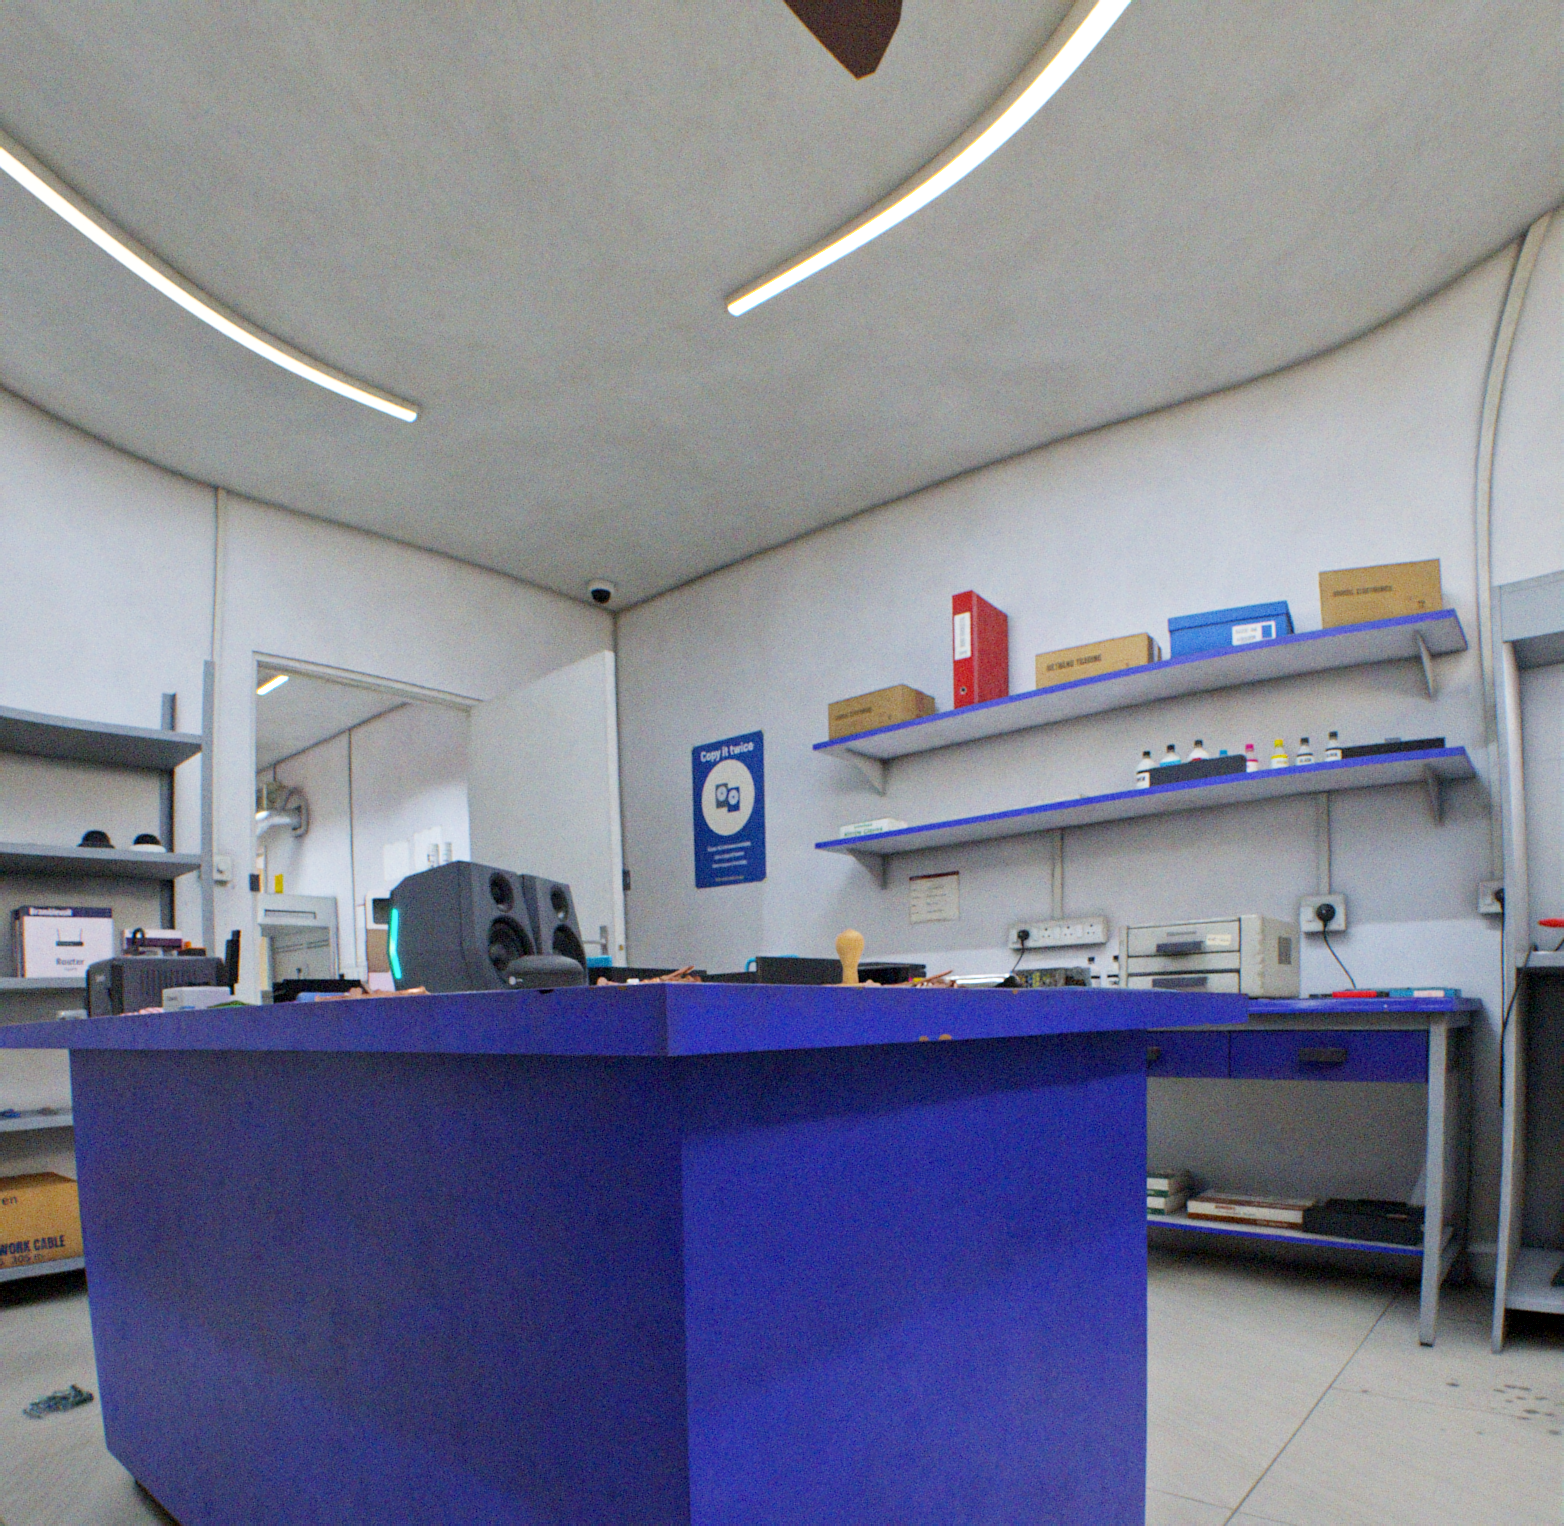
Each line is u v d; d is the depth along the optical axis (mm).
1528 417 2350
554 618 4281
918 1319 820
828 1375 729
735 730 4108
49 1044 1244
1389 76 2026
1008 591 3296
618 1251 653
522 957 1112
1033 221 2157
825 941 3877
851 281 2350
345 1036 682
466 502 3443
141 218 2253
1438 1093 2076
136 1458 1425
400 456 3083
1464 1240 2536
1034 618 3244
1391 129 2100
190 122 2068
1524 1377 1886
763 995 531
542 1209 703
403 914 1164
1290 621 2625
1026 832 3295
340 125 2003
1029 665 3267
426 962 1154
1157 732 3016
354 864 6204
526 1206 715
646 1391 643
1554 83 2143
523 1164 714
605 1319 665
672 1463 631
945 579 3443
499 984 1150
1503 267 2395
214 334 2490
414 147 2011
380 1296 861
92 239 2327
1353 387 2568
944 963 3540
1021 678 3288
